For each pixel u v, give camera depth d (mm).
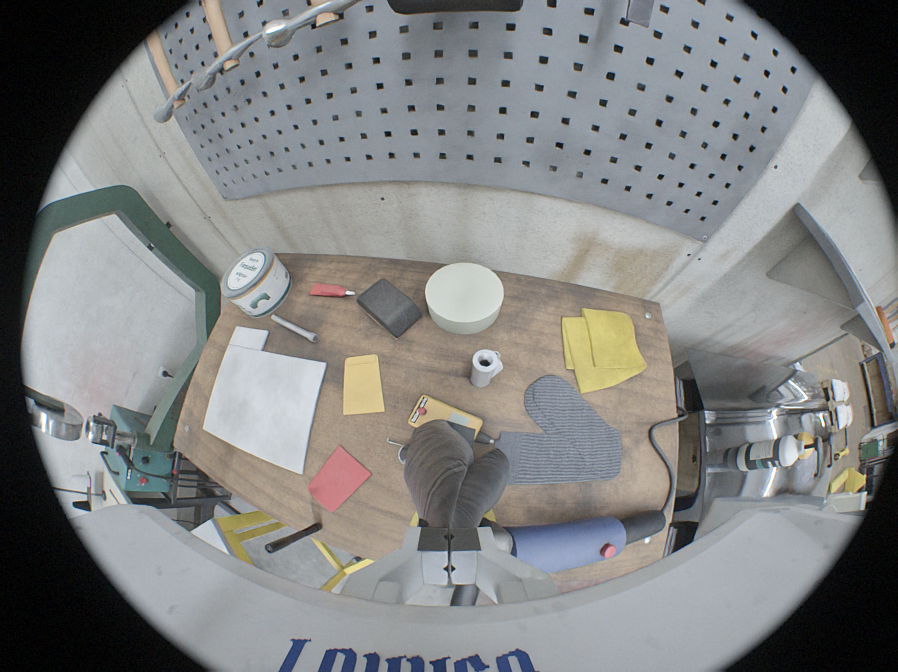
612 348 434
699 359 441
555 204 353
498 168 300
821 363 1277
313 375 406
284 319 469
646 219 312
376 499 320
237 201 390
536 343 452
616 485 326
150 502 374
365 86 195
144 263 576
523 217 391
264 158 284
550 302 495
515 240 444
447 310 419
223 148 244
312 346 441
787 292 304
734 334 528
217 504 815
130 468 266
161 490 411
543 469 341
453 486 117
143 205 282
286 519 282
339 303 488
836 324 259
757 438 306
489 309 423
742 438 314
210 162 264
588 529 223
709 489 275
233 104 172
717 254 326
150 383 667
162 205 355
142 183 254
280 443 342
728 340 565
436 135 264
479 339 454
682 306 494
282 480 317
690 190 236
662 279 437
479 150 278
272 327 459
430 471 155
